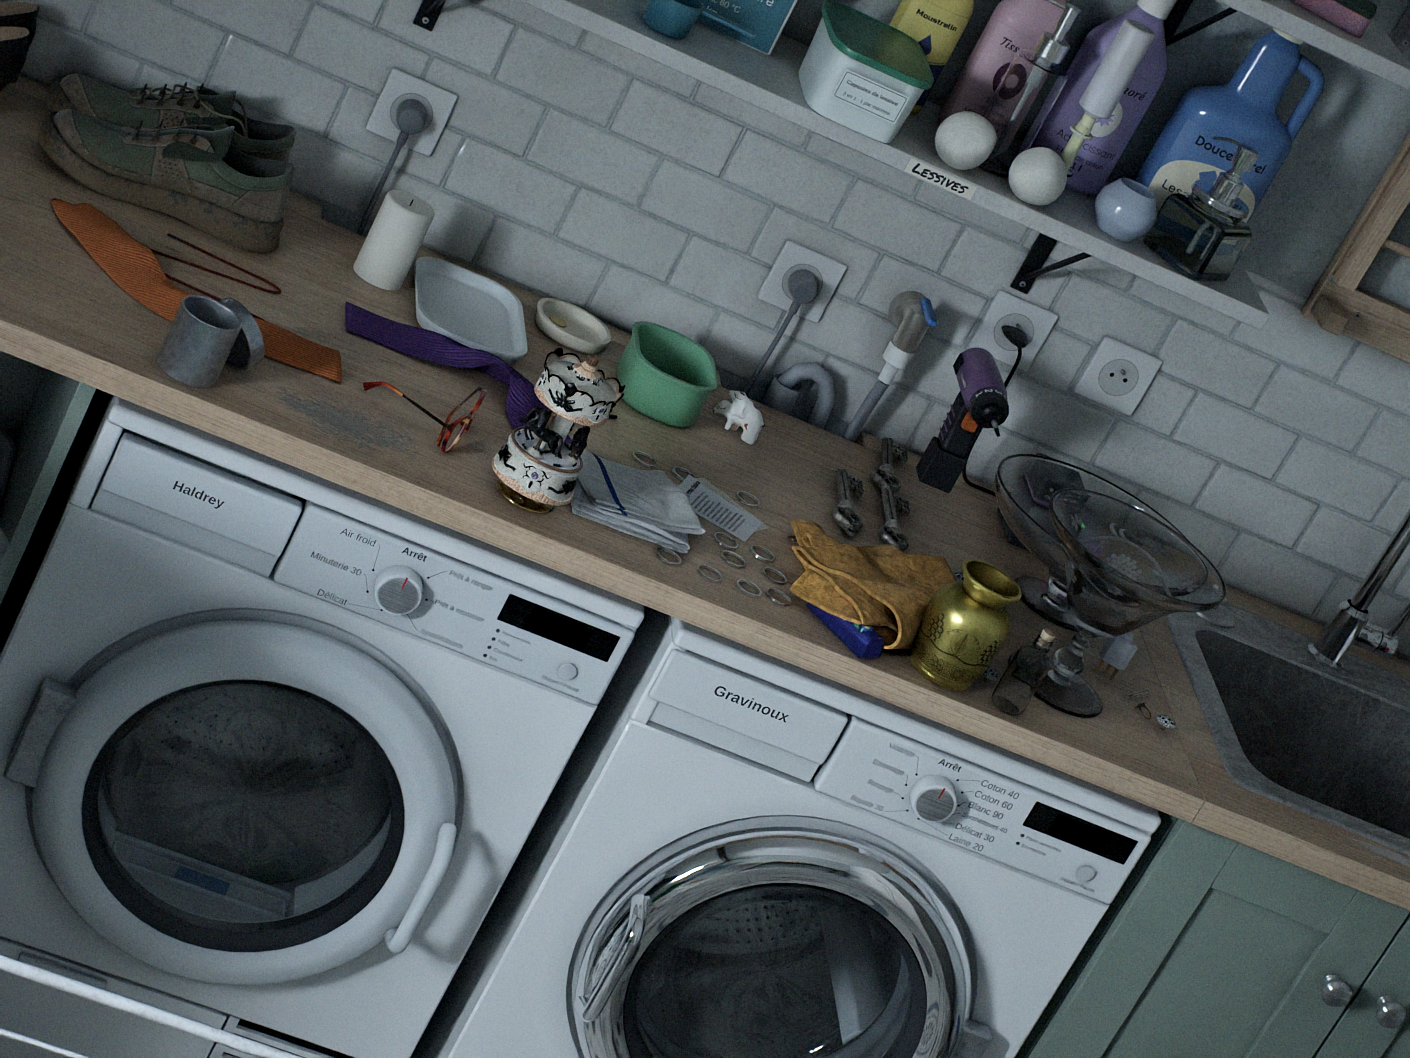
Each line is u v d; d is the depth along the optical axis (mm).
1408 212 3958
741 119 3840
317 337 3512
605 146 3844
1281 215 3948
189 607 3380
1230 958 3688
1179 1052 3743
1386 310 3993
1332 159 3919
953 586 3479
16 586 3571
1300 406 4067
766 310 3955
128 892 3501
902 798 3544
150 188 3586
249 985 3601
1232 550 4156
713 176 3872
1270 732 4082
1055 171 3634
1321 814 3663
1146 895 3631
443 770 3454
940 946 3587
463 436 3468
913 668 3496
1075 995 3687
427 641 3421
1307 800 3683
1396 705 4083
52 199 3494
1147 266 3694
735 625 3413
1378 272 3992
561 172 3855
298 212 3792
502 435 3518
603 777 3511
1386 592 4201
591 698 3460
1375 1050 3750
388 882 3504
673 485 3575
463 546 3368
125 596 3369
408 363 3566
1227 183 3700
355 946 3532
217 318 3298
